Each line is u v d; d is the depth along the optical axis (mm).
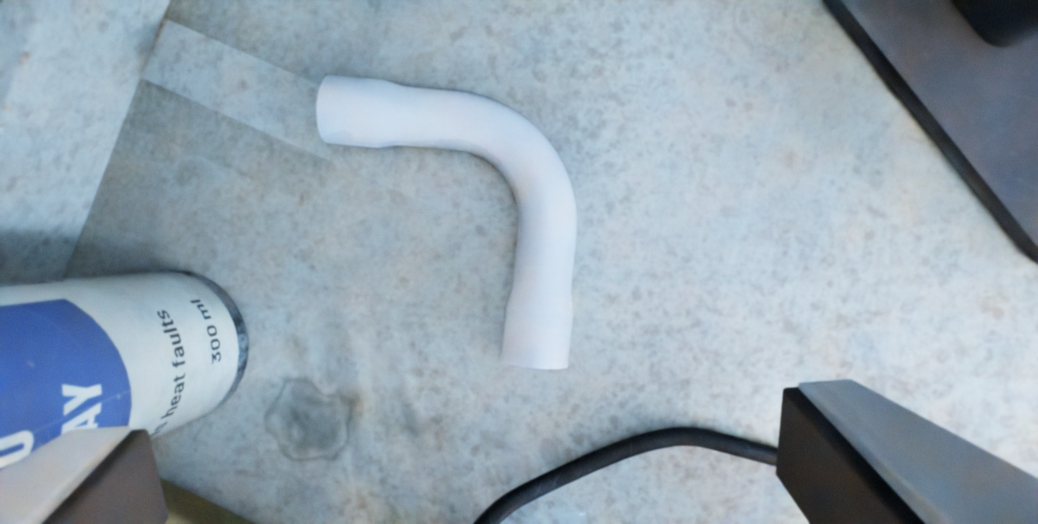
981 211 231
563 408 246
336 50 248
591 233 243
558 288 225
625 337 243
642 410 244
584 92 241
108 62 237
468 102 225
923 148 231
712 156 238
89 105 237
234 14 251
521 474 249
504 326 231
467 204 246
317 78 249
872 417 69
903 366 235
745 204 238
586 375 245
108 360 183
